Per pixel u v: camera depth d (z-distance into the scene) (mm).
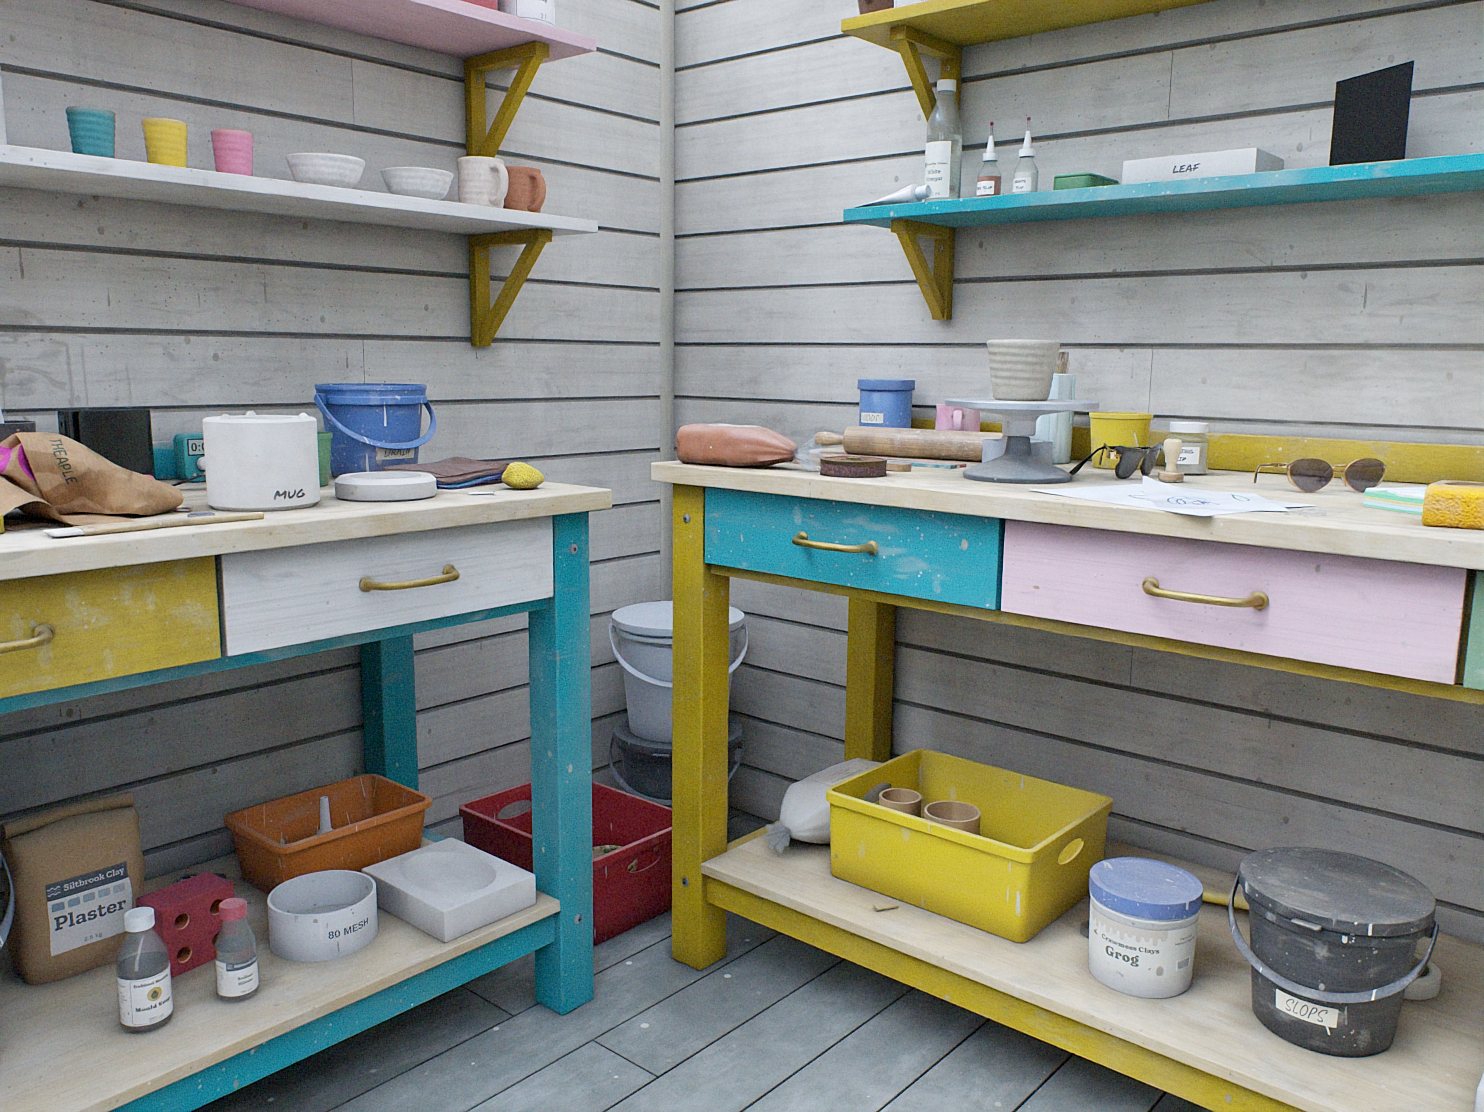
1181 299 1957
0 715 1744
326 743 2159
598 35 2448
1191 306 1948
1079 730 2169
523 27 2018
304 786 2135
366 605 1543
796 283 2471
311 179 1860
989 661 2280
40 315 1723
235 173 1771
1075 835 1831
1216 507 1416
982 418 2224
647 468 2702
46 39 1688
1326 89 1781
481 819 2280
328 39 2006
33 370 1724
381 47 2082
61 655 1267
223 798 2021
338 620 1514
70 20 1708
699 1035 1853
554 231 2182
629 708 2513
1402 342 1754
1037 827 2016
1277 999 1502
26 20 1666
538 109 2354
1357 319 1790
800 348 2484
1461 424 1717
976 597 1600
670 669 2421
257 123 1931
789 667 2607
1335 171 1605
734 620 2470
